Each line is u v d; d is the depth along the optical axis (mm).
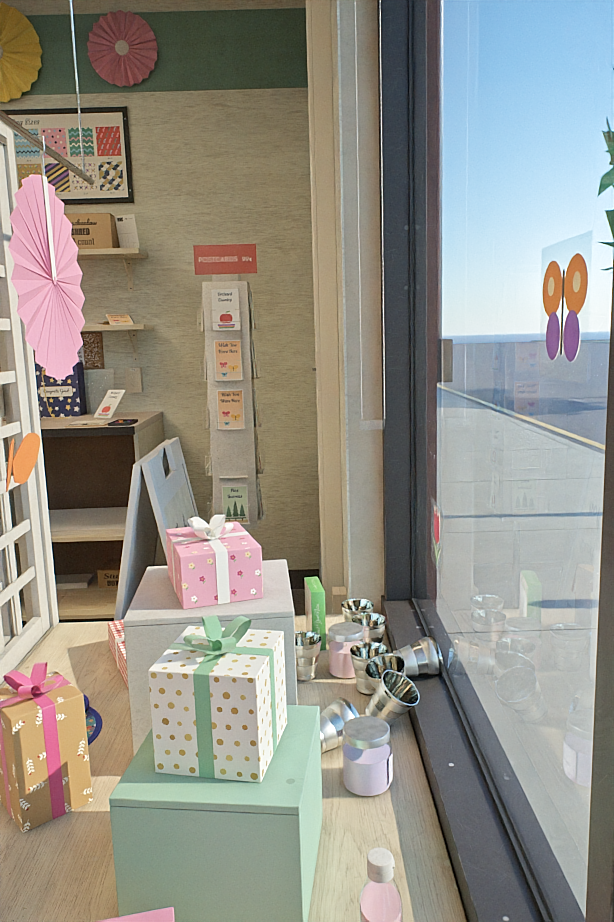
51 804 1189
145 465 2019
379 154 1835
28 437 1293
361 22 1791
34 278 1364
